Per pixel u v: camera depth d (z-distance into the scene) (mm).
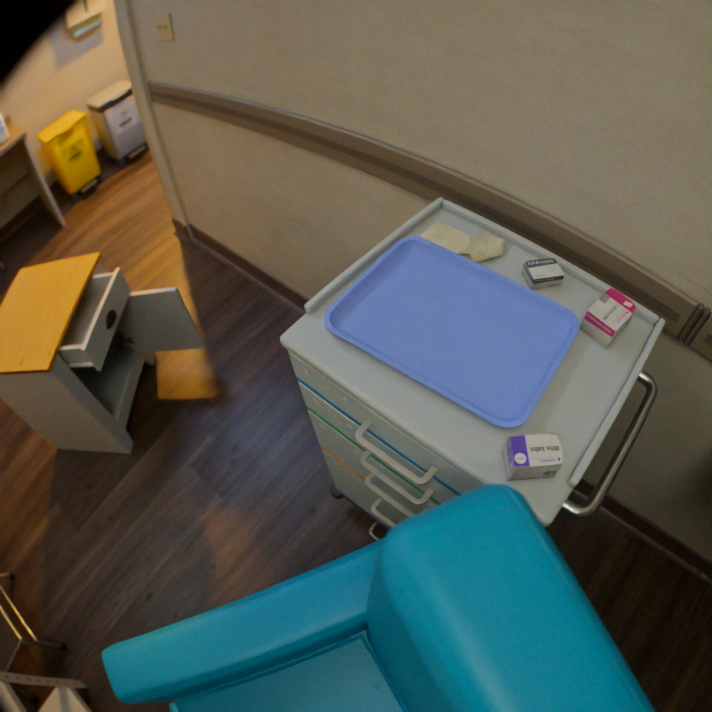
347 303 778
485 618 362
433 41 691
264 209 1475
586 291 838
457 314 786
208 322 1797
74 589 1214
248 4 797
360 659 835
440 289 812
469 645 349
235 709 751
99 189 2314
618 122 628
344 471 1129
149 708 1060
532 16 558
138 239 2052
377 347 745
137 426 1548
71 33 1583
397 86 819
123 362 1516
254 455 1533
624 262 811
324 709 775
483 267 819
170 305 1360
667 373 950
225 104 1131
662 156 625
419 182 973
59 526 1317
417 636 373
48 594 1182
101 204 2227
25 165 1879
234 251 1867
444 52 700
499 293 816
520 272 849
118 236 2069
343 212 1241
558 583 388
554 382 735
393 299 795
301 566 1364
